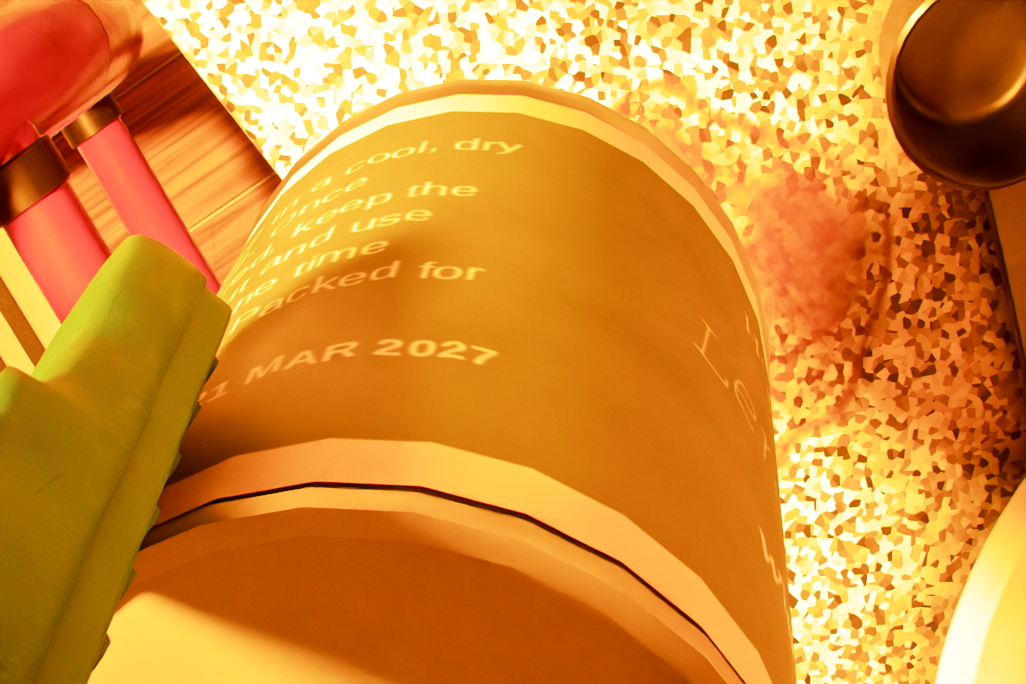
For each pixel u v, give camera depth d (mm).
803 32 409
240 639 148
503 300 179
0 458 117
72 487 120
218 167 1156
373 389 159
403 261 186
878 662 449
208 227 1167
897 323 426
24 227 614
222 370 175
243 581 146
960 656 429
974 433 432
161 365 142
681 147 416
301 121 418
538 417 159
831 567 442
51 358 144
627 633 145
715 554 160
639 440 165
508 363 167
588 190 213
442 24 411
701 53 411
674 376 184
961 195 417
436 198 203
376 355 166
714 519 166
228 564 146
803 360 429
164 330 146
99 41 684
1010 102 408
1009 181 392
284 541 144
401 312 174
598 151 227
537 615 145
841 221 419
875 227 420
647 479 160
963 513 438
